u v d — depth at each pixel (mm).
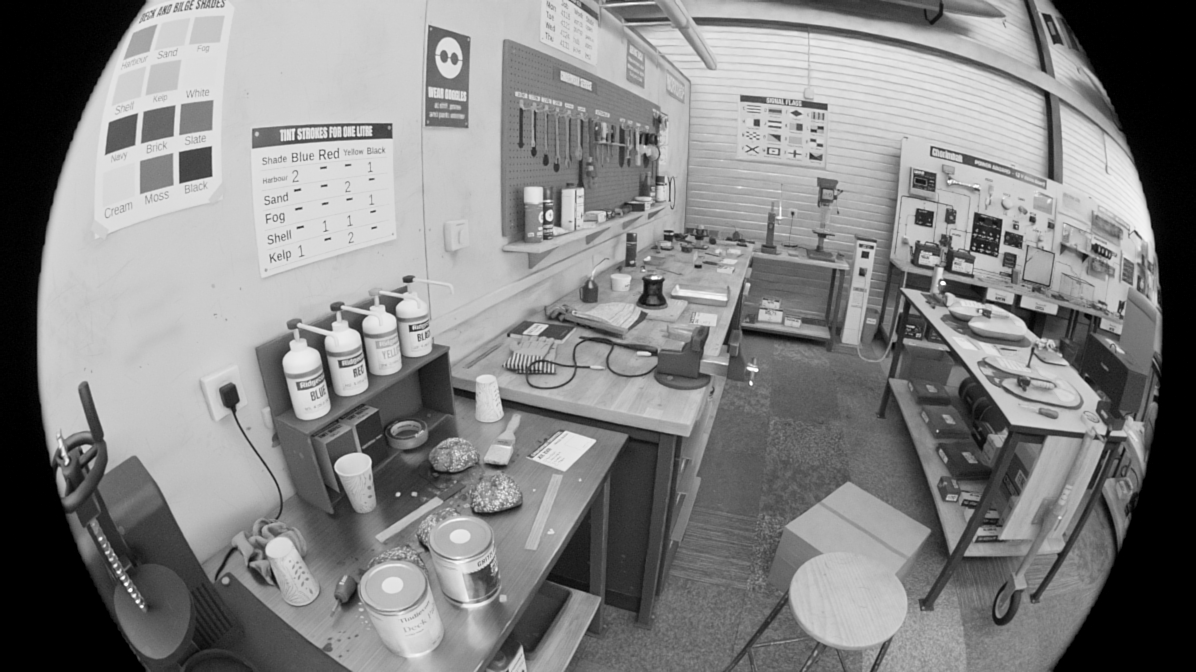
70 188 299
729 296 2159
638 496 1401
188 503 634
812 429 2824
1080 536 1408
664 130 3292
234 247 716
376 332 988
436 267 1344
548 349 1554
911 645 1265
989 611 1277
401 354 1142
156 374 573
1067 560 1307
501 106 1496
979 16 2628
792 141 4255
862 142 4003
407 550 762
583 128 2103
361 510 878
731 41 4107
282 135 758
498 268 1671
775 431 2815
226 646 426
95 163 356
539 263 1965
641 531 1445
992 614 1199
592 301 2116
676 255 3003
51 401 296
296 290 885
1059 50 2410
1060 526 1073
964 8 2629
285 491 890
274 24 643
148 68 399
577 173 2124
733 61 4178
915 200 3731
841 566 1028
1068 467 1024
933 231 3749
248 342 780
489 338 1684
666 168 3834
